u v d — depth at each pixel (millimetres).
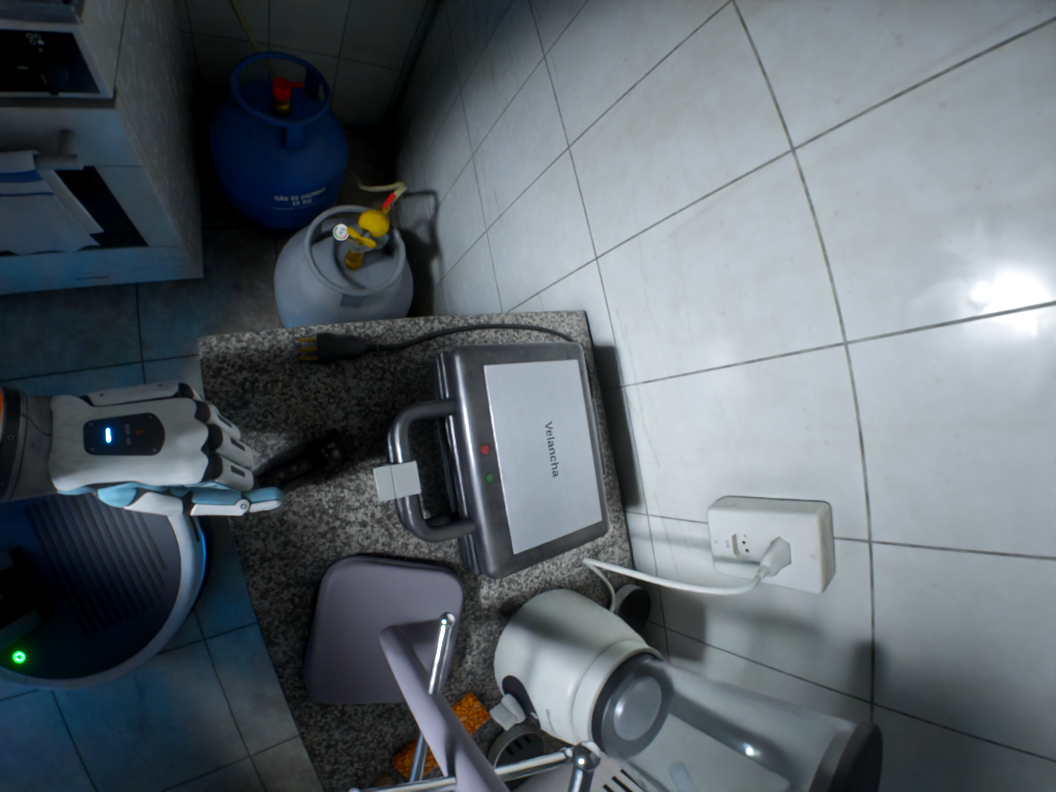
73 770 588
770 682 415
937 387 256
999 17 164
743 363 403
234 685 850
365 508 379
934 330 252
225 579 887
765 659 419
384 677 344
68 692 624
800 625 379
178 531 668
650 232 471
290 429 346
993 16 167
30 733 553
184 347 892
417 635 370
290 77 931
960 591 251
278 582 321
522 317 518
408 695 253
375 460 391
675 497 512
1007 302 208
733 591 306
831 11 249
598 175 522
